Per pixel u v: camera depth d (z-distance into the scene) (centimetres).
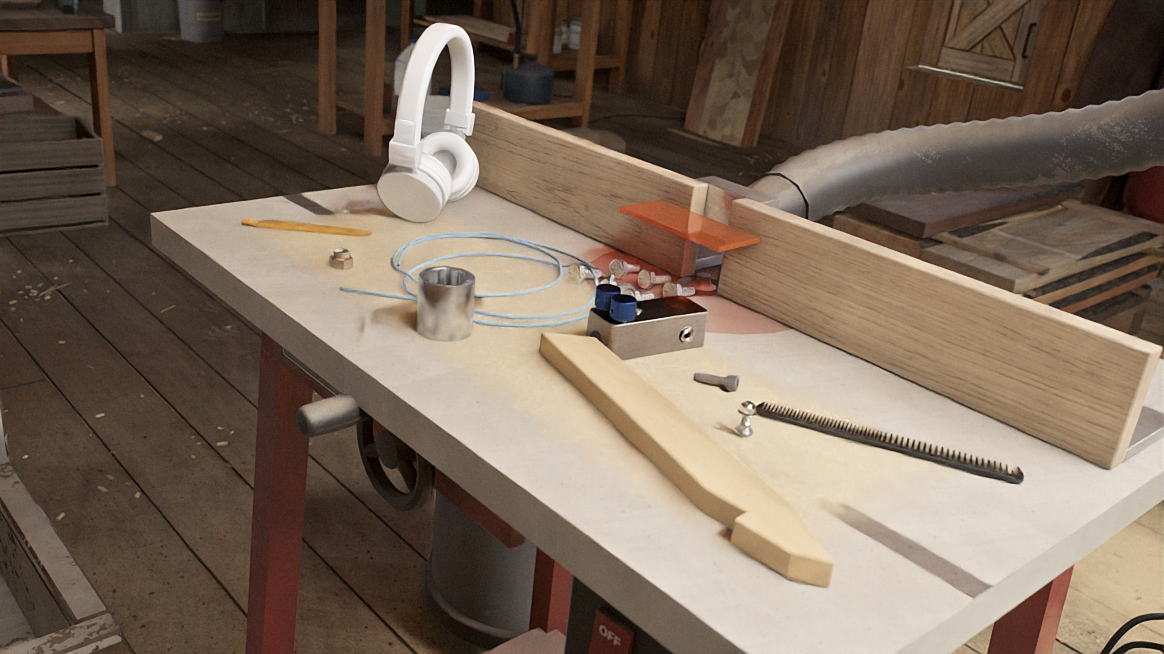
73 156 344.5
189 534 206.7
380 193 106.2
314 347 82.2
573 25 625.2
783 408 76.8
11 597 171.2
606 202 105.5
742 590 56.9
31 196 342.0
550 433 70.8
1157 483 73.6
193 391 259.2
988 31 482.7
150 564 197.4
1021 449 74.5
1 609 168.5
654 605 57.1
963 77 494.4
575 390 76.6
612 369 76.4
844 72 531.7
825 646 53.3
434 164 104.3
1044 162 96.2
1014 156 97.4
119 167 421.8
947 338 79.8
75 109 499.7
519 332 85.1
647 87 636.4
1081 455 73.7
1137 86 416.6
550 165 110.9
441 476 84.1
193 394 257.8
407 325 84.8
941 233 308.2
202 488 221.5
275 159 451.6
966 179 100.5
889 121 518.0
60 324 287.1
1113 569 222.5
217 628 183.1
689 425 69.6
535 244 104.8
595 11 520.7
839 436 73.3
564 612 157.4
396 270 95.2
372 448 85.7
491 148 118.1
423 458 79.8
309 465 233.1
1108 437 72.0
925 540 62.9
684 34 606.3
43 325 285.7
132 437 237.5
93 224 357.0
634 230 103.3
